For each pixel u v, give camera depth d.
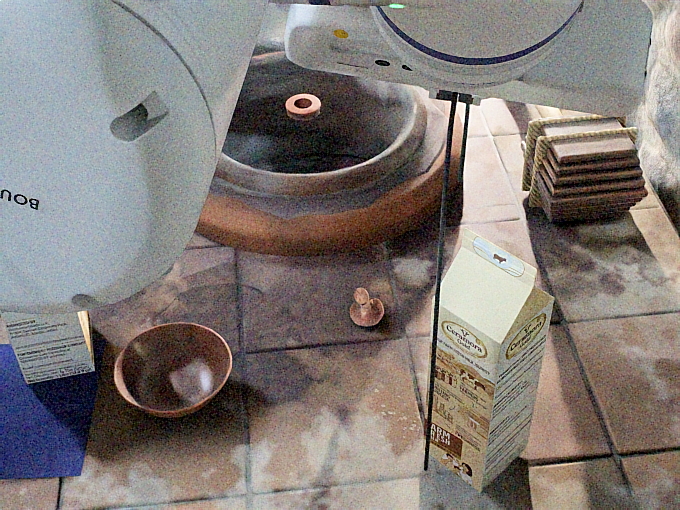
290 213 1.128
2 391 0.999
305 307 1.079
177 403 0.965
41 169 0.213
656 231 1.162
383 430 0.951
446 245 1.152
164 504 0.900
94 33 0.195
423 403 0.976
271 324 1.062
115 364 0.960
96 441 0.950
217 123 0.235
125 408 0.980
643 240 1.149
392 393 0.986
